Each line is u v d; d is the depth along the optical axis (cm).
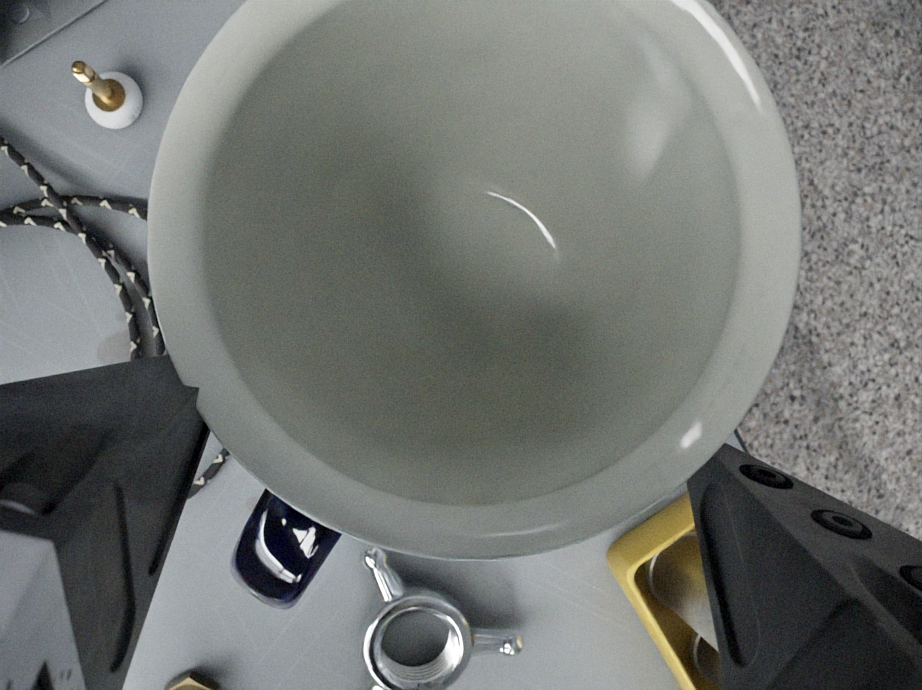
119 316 31.7
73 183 31.1
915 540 9.5
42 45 30.5
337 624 33.6
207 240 11.0
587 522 9.8
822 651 8.0
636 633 35.1
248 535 12.6
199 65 10.1
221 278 11.6
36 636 5.7
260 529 12.4
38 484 7.5
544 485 11.1
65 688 6.6
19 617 5.3
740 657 9.7
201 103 10.2
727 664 9.9
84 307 31.5
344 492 10.4
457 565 33.9
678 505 33.8
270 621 33.3
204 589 32.9
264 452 10.3
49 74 30.6
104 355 31.8
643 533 33.4
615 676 35.1
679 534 31.7
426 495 11.1
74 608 6.5
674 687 35.5
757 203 9.6
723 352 9.9
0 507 6.4
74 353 31.6
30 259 31.2
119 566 8.1
